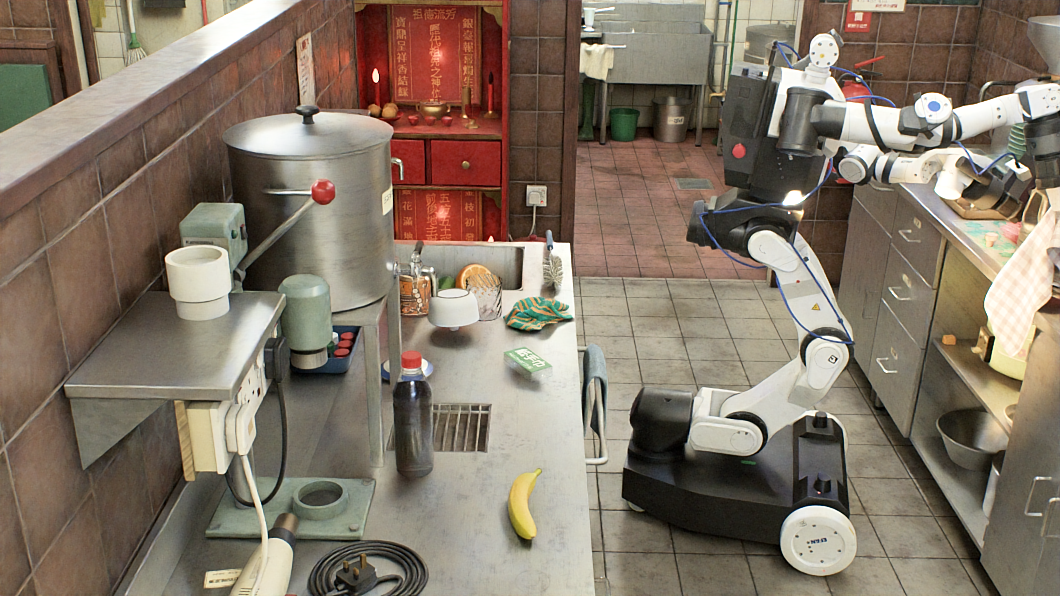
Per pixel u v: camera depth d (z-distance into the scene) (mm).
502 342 2146
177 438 1518
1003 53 3947
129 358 1197
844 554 2749
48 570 1117
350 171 1540
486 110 4332
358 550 1497
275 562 1381
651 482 2933
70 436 1165
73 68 4279
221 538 1526
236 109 1785
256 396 1312
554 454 1752
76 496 1183
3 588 1022
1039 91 2279
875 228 3584
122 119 1264
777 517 2826
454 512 1595
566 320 2251
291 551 1436
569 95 4304
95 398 1152
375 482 1650
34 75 4118
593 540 2930
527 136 4390
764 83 2502
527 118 4358
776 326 4273
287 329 1434
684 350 4054
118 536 1306
